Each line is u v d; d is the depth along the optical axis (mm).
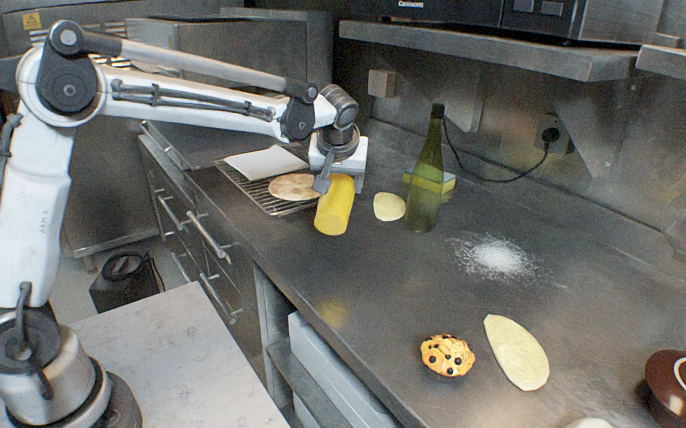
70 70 284
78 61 286
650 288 754
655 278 784
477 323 662
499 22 565
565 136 878
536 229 948
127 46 296
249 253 875
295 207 927
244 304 1116
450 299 714
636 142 800
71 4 1590
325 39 1337
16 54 1455
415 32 675
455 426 495
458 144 1202
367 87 1454
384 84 1312
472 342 624
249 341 1197
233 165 1128
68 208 1866
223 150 1418
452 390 544
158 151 1708
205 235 1044
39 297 346
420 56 902
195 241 1424
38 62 277
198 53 1112
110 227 2041
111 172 1924
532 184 1014
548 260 833
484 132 1115
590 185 913
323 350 1009
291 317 1035
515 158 1059
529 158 1025
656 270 810
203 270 1459
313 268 780
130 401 475
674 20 664
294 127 468
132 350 602
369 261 808
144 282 1900
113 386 491
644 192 815
